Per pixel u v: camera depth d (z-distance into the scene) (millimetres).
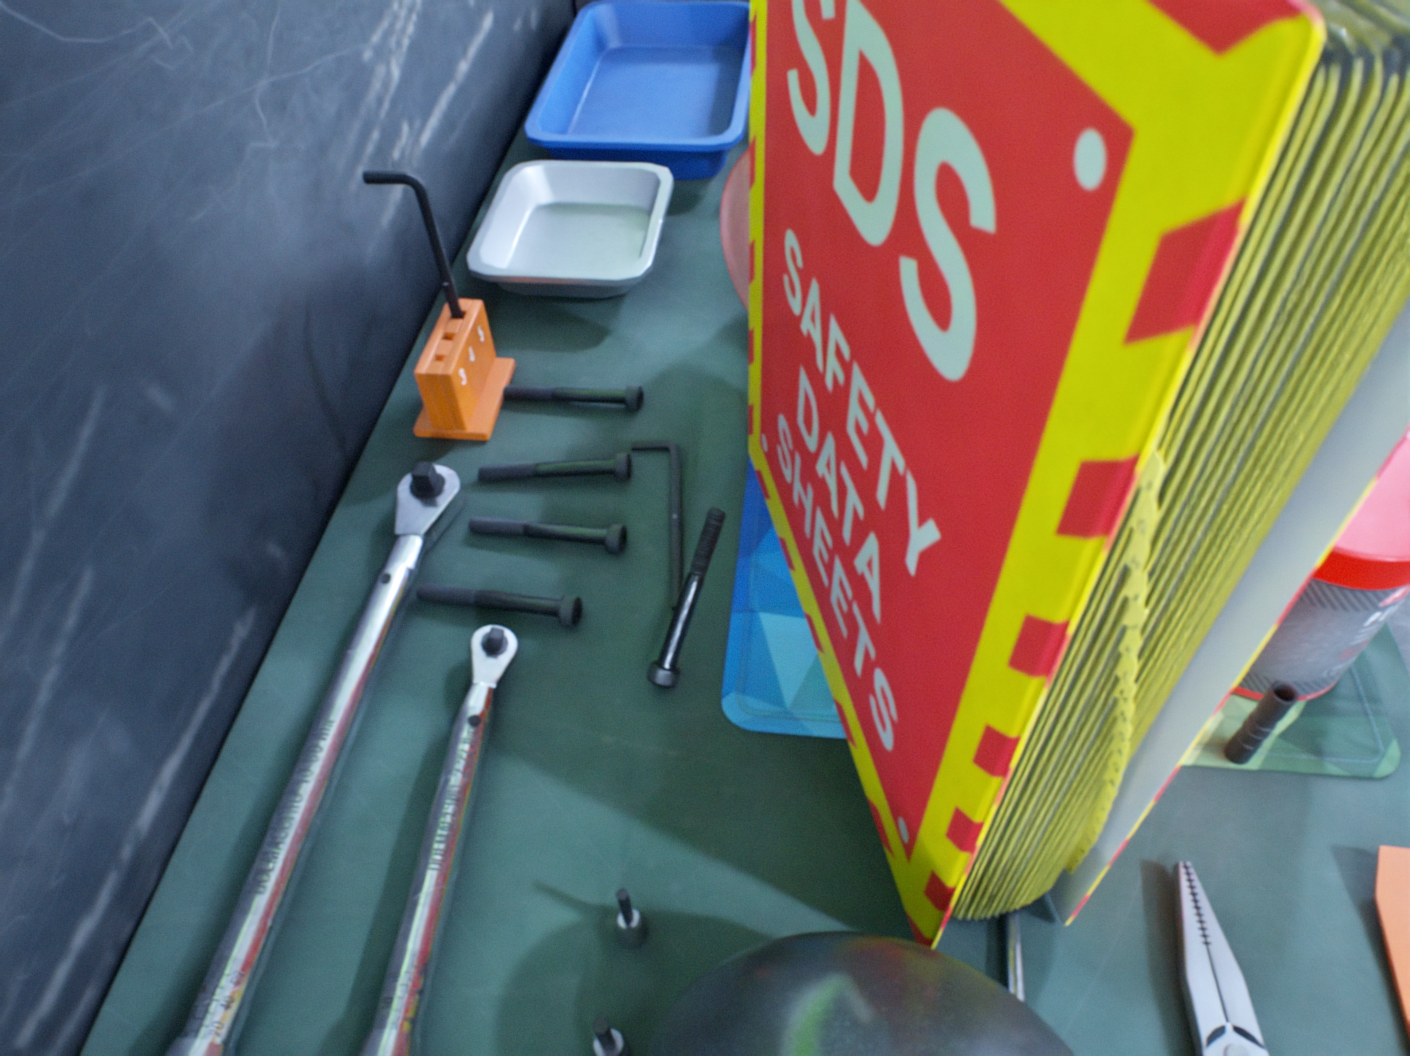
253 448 424
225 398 401
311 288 464
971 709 246
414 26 559
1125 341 150
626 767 392
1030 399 185
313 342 470
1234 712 398
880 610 312
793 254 341
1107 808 276
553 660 426
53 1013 322
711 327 576
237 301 405
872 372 277
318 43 455
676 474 493
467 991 337
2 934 299
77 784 329
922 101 209
